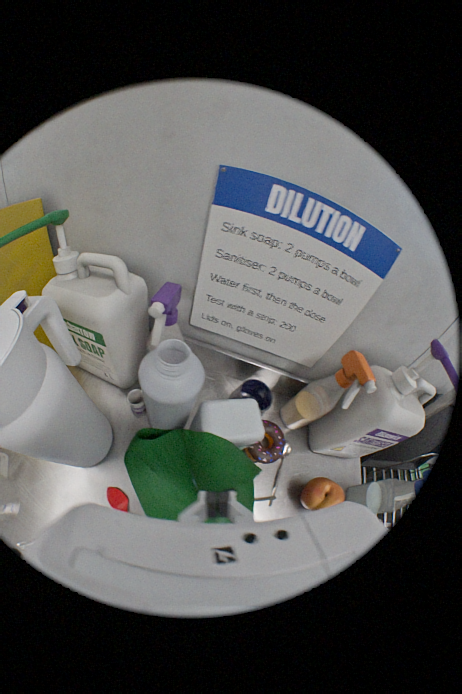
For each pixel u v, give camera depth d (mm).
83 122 117
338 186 121
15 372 90
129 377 349
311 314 262
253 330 332
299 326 288
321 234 173
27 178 197
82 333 258
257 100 76
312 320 269
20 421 98
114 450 289
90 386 369
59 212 168
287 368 375
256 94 69
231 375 436
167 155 161
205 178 177
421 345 182
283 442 306
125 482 253
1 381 78
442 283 101
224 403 229
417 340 183
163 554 51
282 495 258
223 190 180
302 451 325
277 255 221
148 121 122
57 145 146
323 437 293
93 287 233
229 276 273
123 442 303
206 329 372
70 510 70
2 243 119
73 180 204
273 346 342
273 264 233
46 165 177
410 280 139
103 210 246
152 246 279
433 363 180
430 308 137
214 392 410
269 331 320
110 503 217
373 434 196
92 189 217
